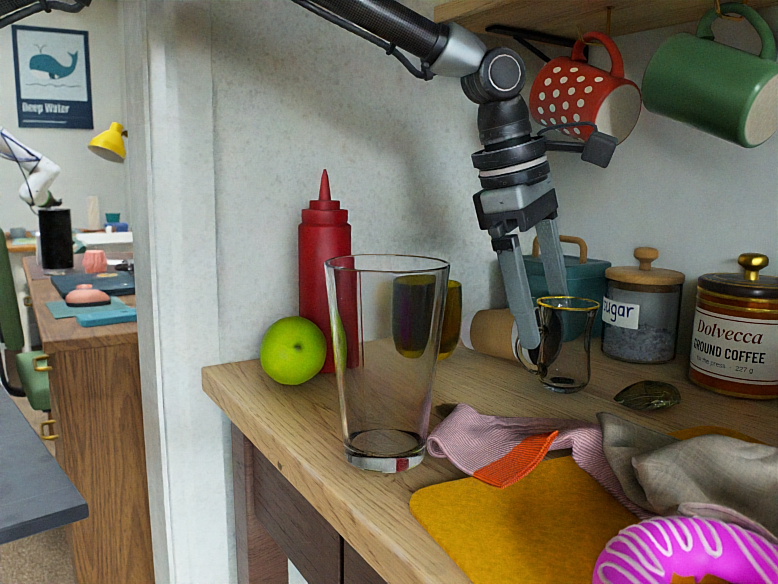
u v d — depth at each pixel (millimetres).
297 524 544
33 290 1692
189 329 666
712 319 597
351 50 735
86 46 3701
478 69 525
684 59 530
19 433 547
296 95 707
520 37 770
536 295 795
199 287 664
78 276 1813
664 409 559
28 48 3538
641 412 551
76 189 3801
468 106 839
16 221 3650
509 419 522
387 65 764
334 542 481
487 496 394
